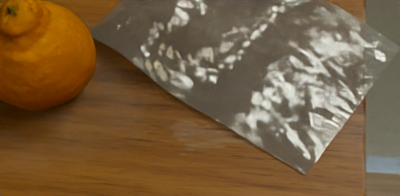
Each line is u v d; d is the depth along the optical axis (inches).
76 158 19.90
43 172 19.71
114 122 20.38
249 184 19.64
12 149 19.98
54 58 18.52
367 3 57.86
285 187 19.62
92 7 22.04
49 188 19.51
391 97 54.24
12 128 20.26
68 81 18.99
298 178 19.74
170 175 19.72
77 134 20.21
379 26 56.94
